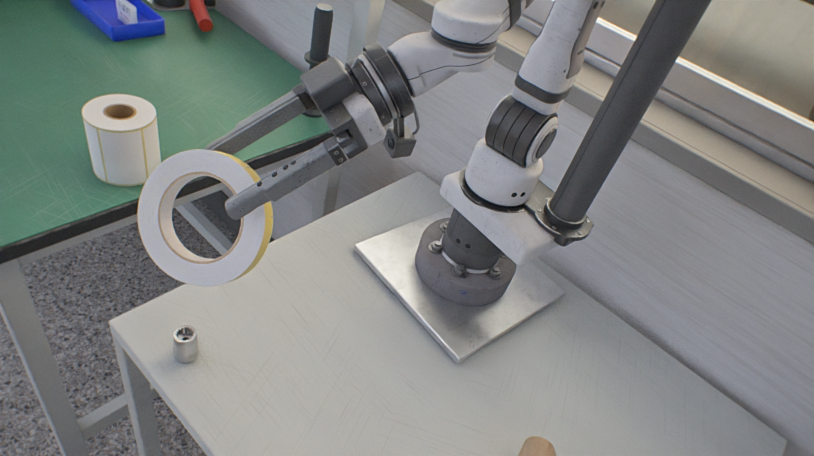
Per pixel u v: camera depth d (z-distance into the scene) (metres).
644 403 0.851
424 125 1.152
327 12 1.006
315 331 0.812
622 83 0.648
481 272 0.889
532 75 0.694
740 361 0.893
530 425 0.777
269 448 0.672
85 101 1.008
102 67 1.100
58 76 1.045
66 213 0.806
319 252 0.931
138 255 1.783
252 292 0.838
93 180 0.867
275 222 1.740
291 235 0.946
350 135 0.460
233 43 1.293
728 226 0.823
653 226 0.902
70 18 1.210
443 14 0.456
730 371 0.912
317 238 0.954
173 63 1.170
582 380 0.856
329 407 0.729
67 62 1.085
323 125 1.126
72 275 1.673
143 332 0.749
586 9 0.633
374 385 0.768
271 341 0.783
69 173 0.866
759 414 0.908
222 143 0.496
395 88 0.453
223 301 0.815
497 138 0.746
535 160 0.761
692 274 0.889
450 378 0.805
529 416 0.787
